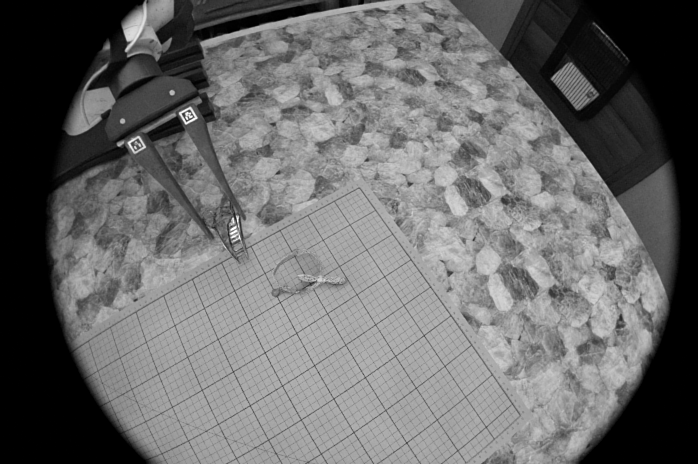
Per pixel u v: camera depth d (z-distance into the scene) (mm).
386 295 406
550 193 490
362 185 472
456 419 348
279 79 562
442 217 461
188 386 345
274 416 340
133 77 246
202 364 357
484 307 409
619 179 1122
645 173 989
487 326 398
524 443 339
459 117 545
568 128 1313
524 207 476
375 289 408
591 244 456
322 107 537
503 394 361
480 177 494
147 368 349
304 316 389
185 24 341
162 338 366
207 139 298
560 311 410
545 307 412
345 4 1747
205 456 314
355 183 473
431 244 442
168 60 551
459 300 411
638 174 1023
